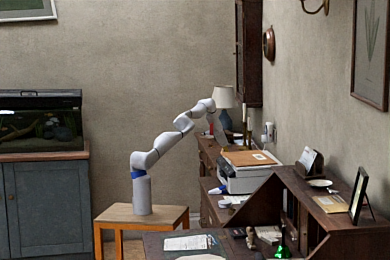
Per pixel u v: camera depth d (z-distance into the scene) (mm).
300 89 4137
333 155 3601
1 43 5162
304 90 4056
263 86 5082
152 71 5452
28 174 4988
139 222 3960
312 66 3877
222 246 3403
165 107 5540
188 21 5430
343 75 3388
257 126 5358
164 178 5671
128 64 5398
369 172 3119
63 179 5052
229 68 5589
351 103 3299
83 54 5306
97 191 5568
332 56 3534
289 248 3392
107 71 5374
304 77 4042
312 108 3920
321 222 2842
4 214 5008
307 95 4002
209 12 5452
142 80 5450
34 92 5090
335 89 3515
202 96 5590
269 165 4220
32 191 5021
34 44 5213
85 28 5268
